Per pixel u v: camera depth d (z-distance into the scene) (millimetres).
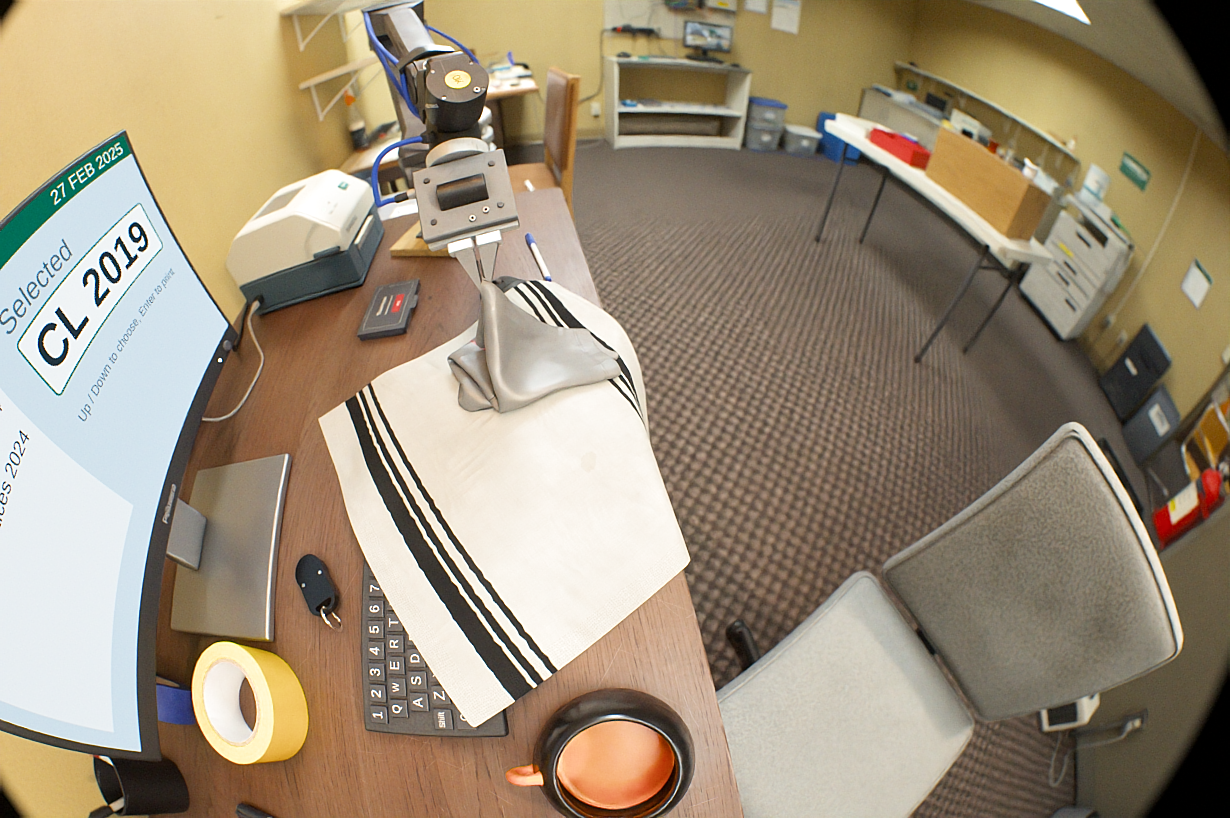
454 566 313
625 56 2416
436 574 309
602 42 2478
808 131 3040
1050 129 1182
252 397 461
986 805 333
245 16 389
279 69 602
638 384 488
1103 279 1011
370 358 493
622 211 2208
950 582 391
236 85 463
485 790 211
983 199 869
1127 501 138
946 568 397
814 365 1442
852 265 1903
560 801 169
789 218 2213
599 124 3003
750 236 2040
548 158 1534
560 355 451
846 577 949
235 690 227
